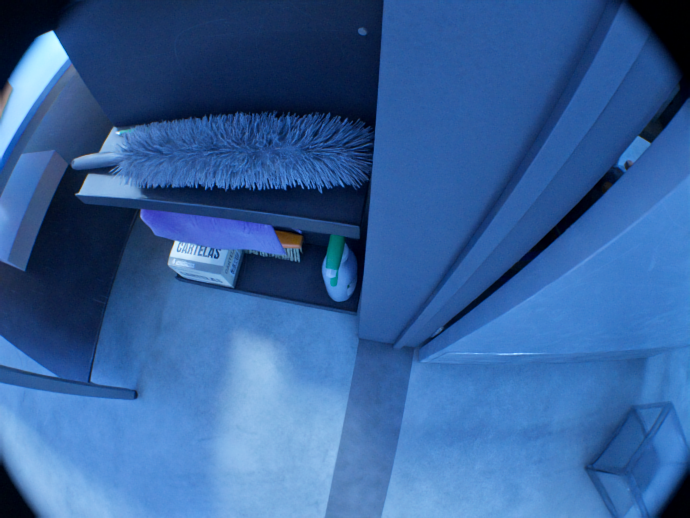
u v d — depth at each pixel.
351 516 0.816
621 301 0.313
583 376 0.917
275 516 0.816
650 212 0.148
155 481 0.834
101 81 0.356
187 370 0.947
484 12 0.114
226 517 0.809
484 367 0.942
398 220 0.318
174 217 0.561
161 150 0.350
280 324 0.989
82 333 0.750
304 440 0.889
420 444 0.881
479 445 0.872
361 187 0.409
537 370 0.932
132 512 0.789
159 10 0.254
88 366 0.723
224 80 0.369
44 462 0.809
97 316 0.764
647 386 0.885
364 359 0.956
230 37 0.302
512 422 0.888
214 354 0.962
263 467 0.863
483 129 0.188
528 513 0.790
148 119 0.448
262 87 0.378
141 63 0.333
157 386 0.930
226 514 0.812
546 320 0.411
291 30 0.292
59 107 1.064
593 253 0.215
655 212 0.147
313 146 0.328
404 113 0.192
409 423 0.900
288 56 0.327
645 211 0.152
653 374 0.897
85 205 0.873
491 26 0.120
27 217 0.785
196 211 0.417
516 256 0.334
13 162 0.365
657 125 0.341
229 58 0.333
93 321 0.760
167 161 0.354
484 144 0.200
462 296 0.483
